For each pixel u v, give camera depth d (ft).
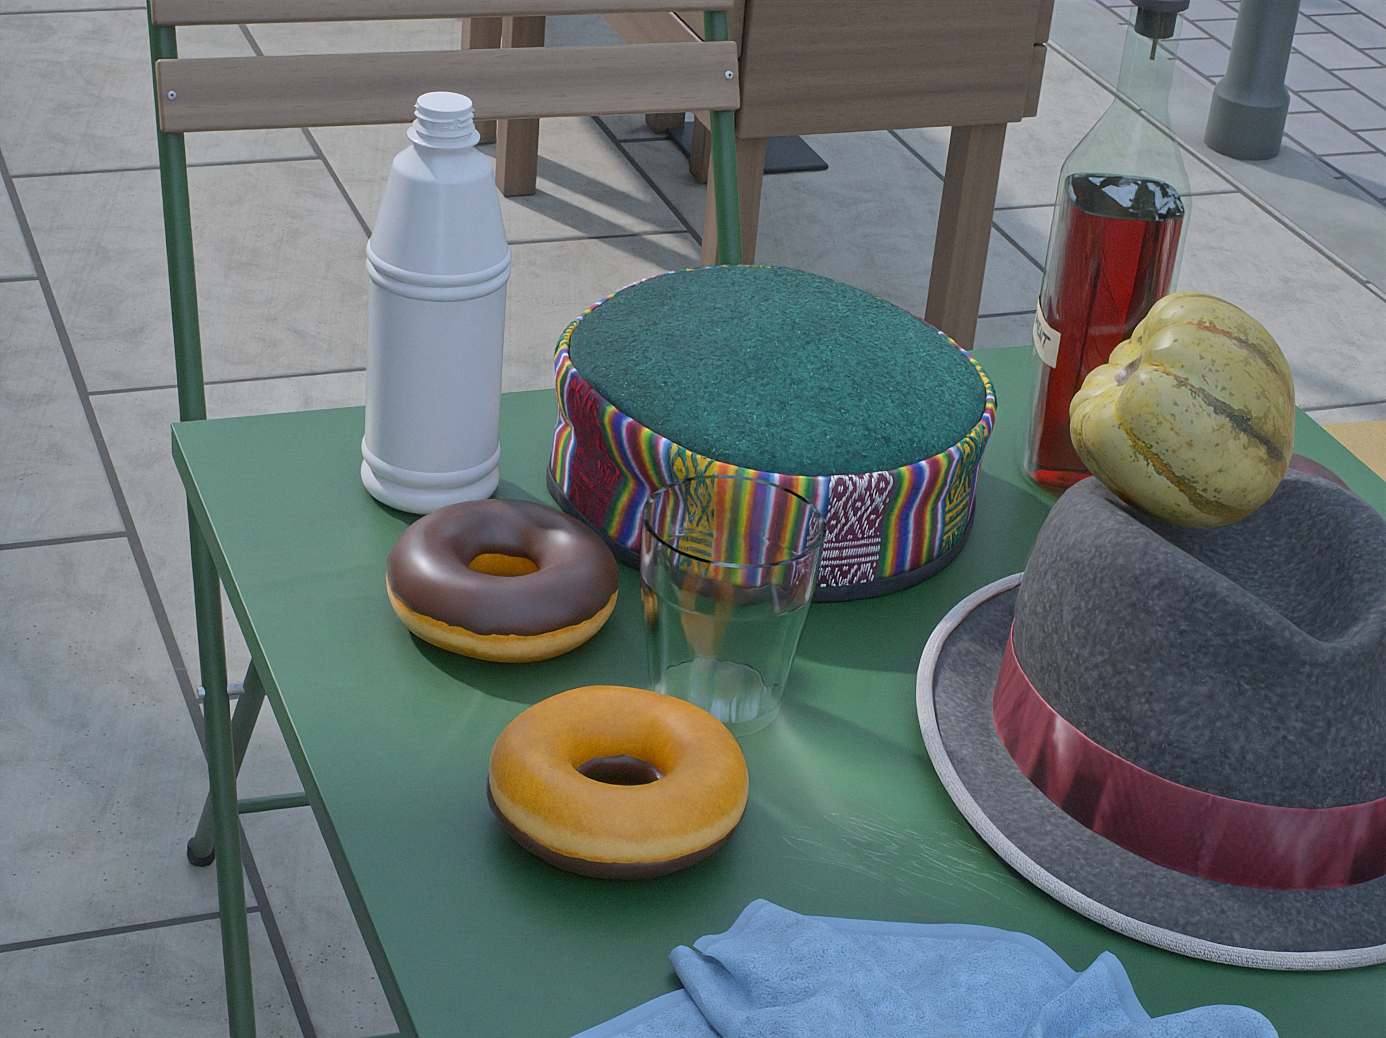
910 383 4.049
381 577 3.949
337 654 3.757
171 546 8.461
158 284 10.138
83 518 8.567
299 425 4.343
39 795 7.258
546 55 5.931
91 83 11.893
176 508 8.673
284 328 9.894
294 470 4.210
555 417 4.444
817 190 11.511
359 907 3.303
